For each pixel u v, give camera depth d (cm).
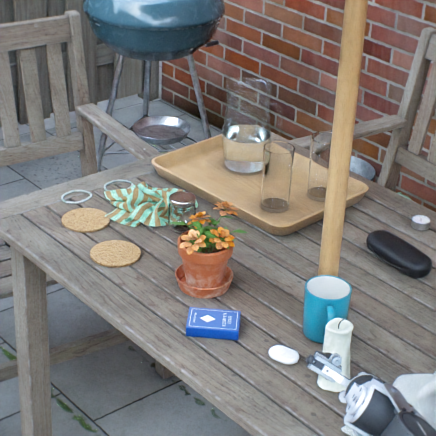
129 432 273.4
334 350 168.9
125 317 188.4
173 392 289.0
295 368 177.1
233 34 425.5
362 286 201.2
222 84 440.0
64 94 296.6
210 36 351.8
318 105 398.6
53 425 274.6
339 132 185.8
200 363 177.2
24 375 238.8
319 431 163.1
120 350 305.2
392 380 175.3
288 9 396.7
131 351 305.0
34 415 242.7
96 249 208.2
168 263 205.9
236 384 172.5
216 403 169.9
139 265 204.7
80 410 280.5
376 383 130.2
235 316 186.8
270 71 414.3
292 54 401.9
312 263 208.1
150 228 218.4
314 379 174.7
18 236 212.6
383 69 368.1
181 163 244.4
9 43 284.0
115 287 197.1
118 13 336.5
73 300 327.5
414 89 296.9
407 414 124.9
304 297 182.9
